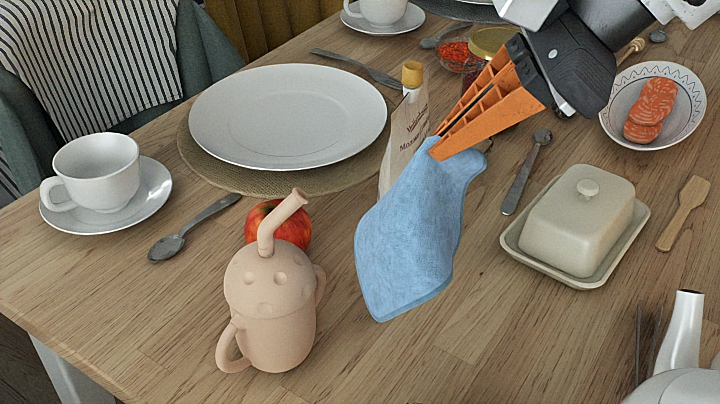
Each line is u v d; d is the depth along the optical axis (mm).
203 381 579
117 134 749
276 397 567
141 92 1209
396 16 1089
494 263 694
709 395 367
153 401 563
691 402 365
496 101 436
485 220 747
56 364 812
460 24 1127
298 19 1707
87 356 598
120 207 745
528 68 407
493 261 696
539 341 615
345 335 619
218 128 856
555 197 694
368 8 1080
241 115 894
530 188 792
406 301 482
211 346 608
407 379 582
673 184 801
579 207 682
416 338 617
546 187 768
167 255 697
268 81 947
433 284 473
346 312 641
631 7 372
